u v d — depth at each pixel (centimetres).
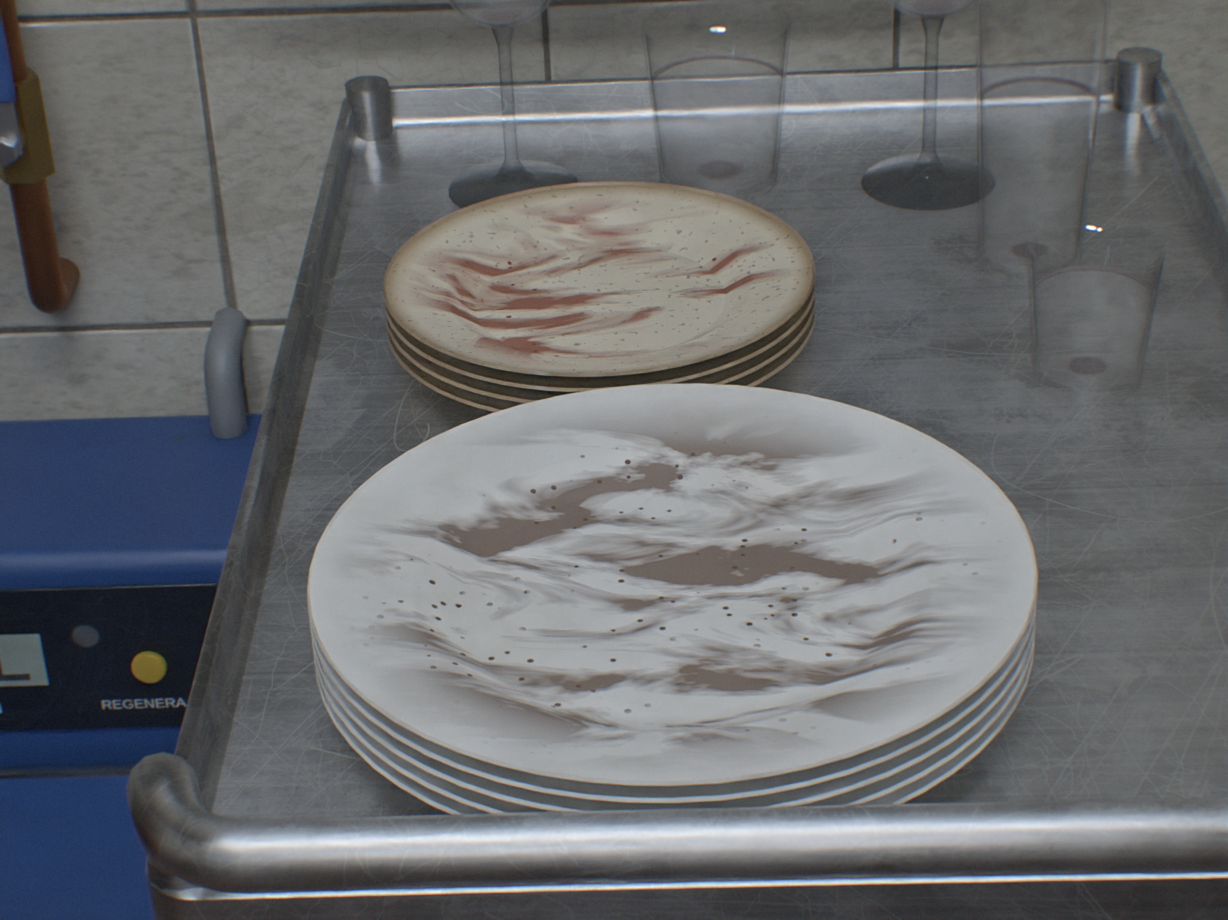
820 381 116.7
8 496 150.1
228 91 150.1
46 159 147.6
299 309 120.5
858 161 137.6
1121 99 141.3
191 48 148.8
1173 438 110.8
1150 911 83.5
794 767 83.5
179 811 77.2
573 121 144.0
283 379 114.7
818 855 75.2
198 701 93.5
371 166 140.0
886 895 83.4
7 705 149.1
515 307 118.1
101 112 150.9
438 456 102.5
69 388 160.5
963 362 117.6
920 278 125.2
